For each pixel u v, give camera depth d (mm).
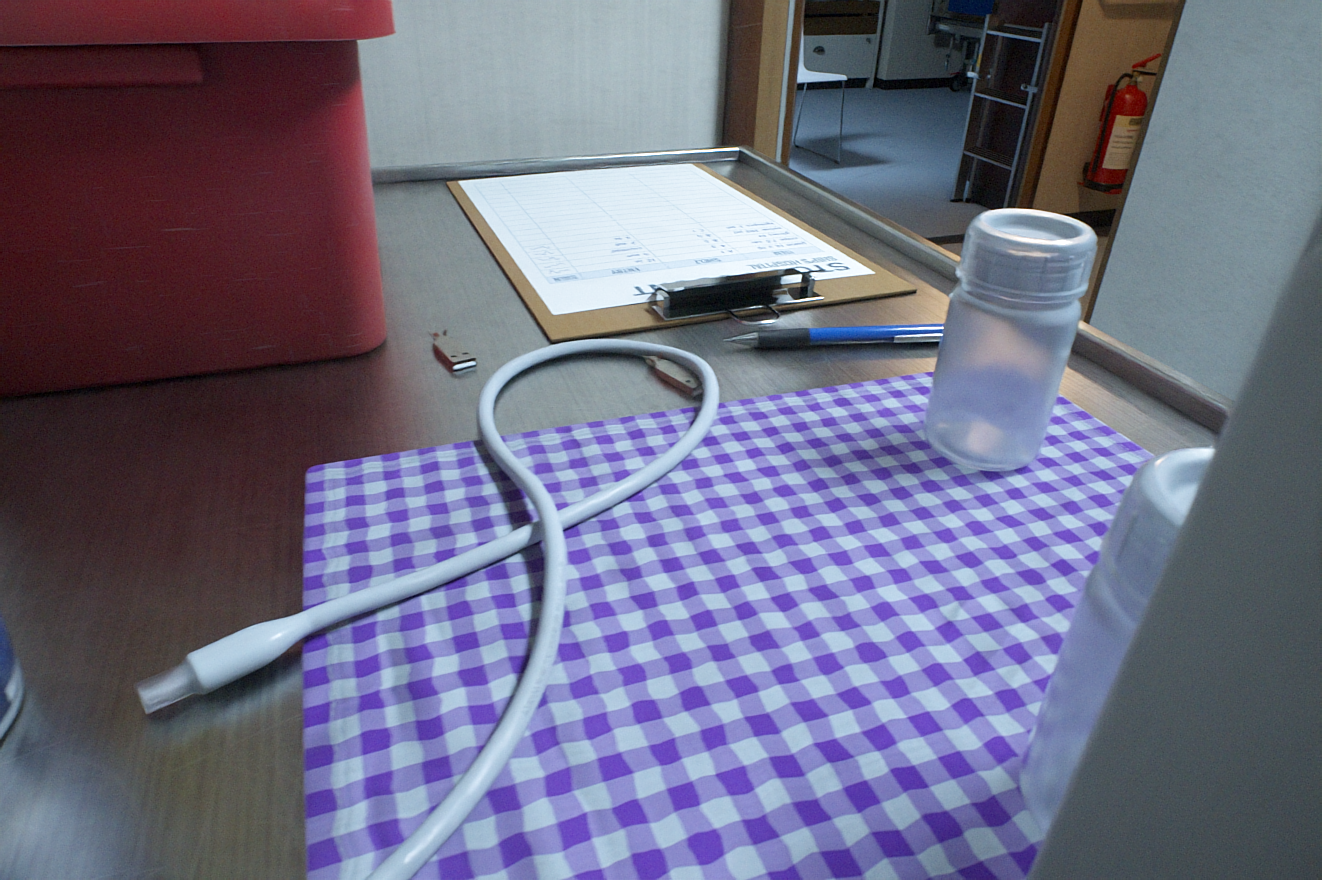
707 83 853
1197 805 96
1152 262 1804
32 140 338
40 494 326
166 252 375
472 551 289
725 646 263
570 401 397
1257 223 1581
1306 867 91
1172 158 1723
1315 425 74
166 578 286
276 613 273
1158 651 92
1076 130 3479
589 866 201
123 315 384
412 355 435
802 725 238
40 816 210
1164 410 400
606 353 441
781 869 201
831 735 235
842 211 650
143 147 351
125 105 341
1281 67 1499
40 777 220
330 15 334
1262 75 1531
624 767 225
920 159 4800
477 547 291
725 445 364
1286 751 87
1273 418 76
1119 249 1878
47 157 343
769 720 239
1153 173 1769
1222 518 82
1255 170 1570
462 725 235
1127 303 1880
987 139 3917
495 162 735
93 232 362
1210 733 92
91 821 209
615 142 852
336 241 396
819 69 6640
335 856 202
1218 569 84
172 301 387
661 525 315
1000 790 221
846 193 4160
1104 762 101
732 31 825
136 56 325
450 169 724
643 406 394
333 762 224
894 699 246
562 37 788
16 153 339
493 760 218
